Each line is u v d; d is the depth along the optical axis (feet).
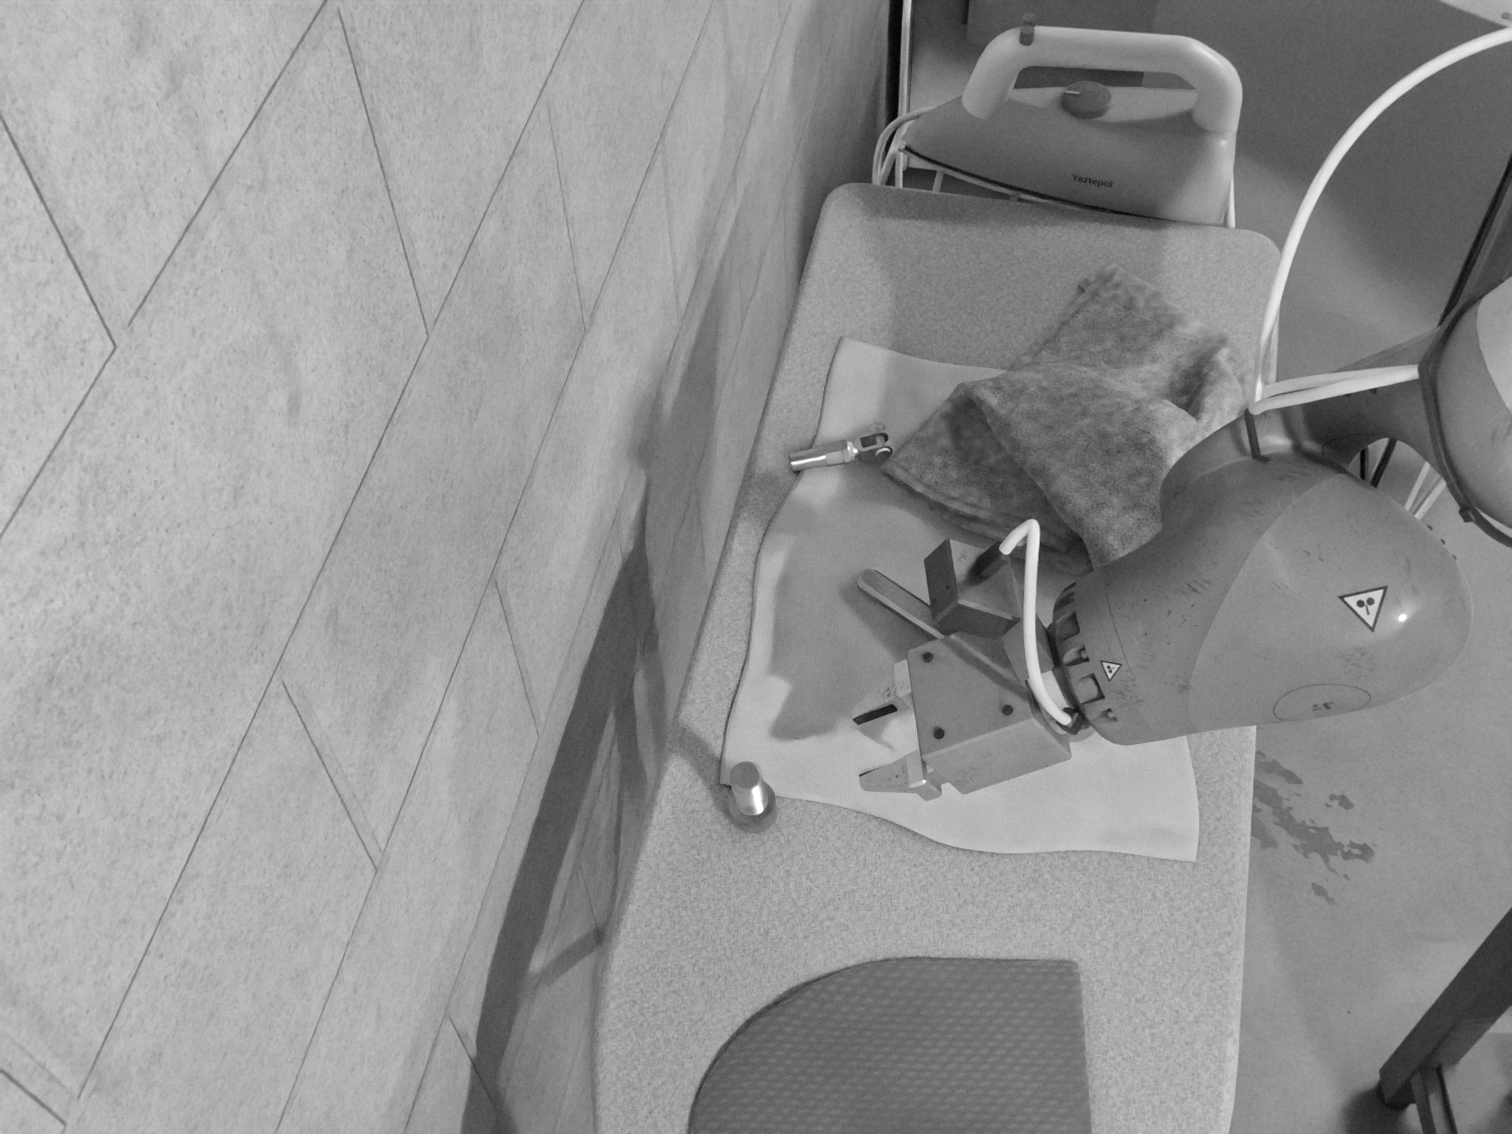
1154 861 3.389
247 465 2.191
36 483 1.731
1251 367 4.054
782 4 5.308
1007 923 3.320
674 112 4.148
